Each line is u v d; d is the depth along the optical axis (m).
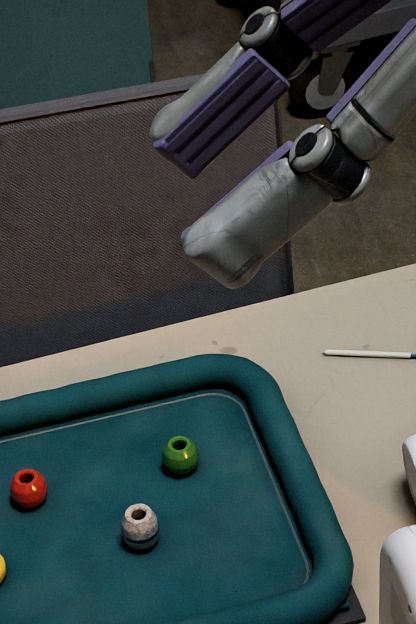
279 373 0.992
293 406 0.970
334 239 2.266
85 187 1.103
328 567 0.848
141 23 2.216
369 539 0.891
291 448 0.912
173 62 2.625
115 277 1.142
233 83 0.425
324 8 0.419
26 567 0.885
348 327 1.018
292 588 0.860
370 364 0.992
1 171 1.086
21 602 0.867
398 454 0.935
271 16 0.423
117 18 2.202
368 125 0.381
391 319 1.020
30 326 1.150
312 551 0.867
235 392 0.971
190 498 0.912
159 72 2.607
